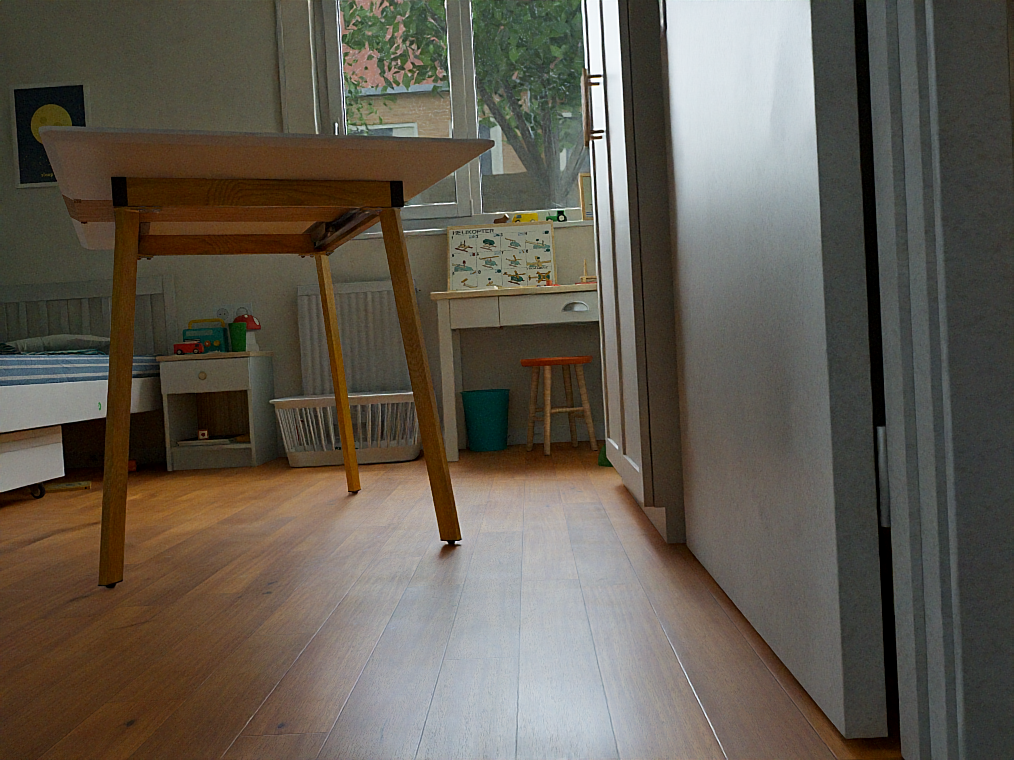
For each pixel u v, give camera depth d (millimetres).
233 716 1049
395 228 1971
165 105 4071
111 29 4069
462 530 2104
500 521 2191
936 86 734
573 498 2475
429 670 1167
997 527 741
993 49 732
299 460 3605
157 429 4107
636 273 1830
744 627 1271
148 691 1148
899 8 770
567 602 1448
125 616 1513
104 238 2549
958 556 742
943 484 752
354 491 2781
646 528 2007
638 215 1838
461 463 3446
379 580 1665
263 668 1211
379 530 2162
